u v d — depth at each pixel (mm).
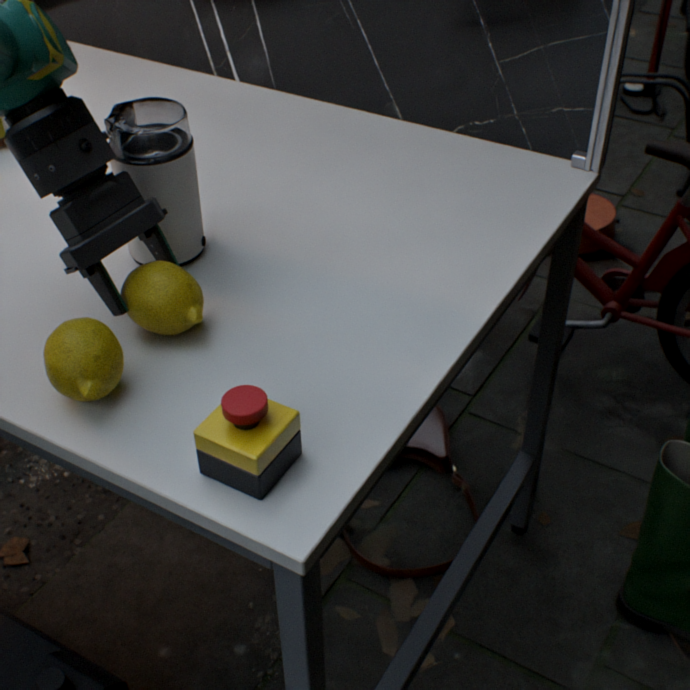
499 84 1253
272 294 1033
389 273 1060
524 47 1205
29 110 883
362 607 1587
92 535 1725
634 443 1879
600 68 1168
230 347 961
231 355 951
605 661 1503
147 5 1497
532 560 1657
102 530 1729
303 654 860
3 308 1022
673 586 1450
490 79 1256
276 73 1440
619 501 1761
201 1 1436
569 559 1658
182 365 940
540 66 1208
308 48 1382
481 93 1275
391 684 1239
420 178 1231
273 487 809
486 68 1250
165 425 872
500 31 1210
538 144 1274
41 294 1041
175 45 1515
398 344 960
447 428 1858
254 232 1134
